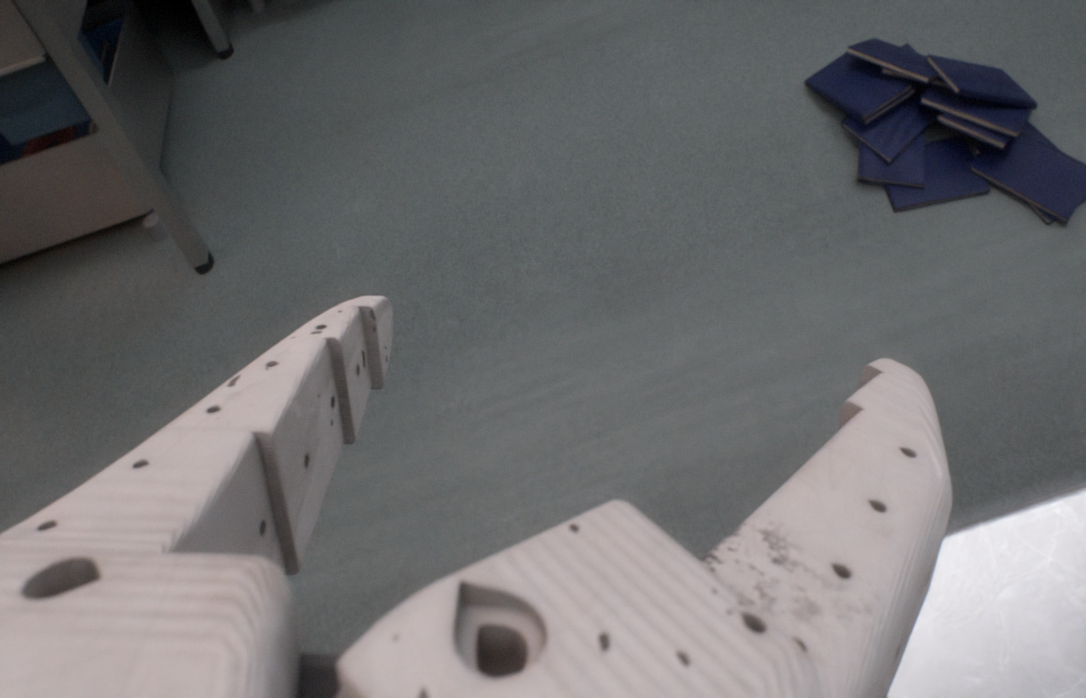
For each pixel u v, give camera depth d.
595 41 1.814
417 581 1.202
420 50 1.921
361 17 2.044
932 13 1.655
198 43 2.122
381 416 1.375
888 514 0.066
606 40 1.809
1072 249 1.296
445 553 1.218
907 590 0.061
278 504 0.082
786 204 1.458
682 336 1.347
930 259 1.337
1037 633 0.249
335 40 2.010
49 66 1.289
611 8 1.868
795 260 1.387
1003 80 1.458
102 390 1.527
